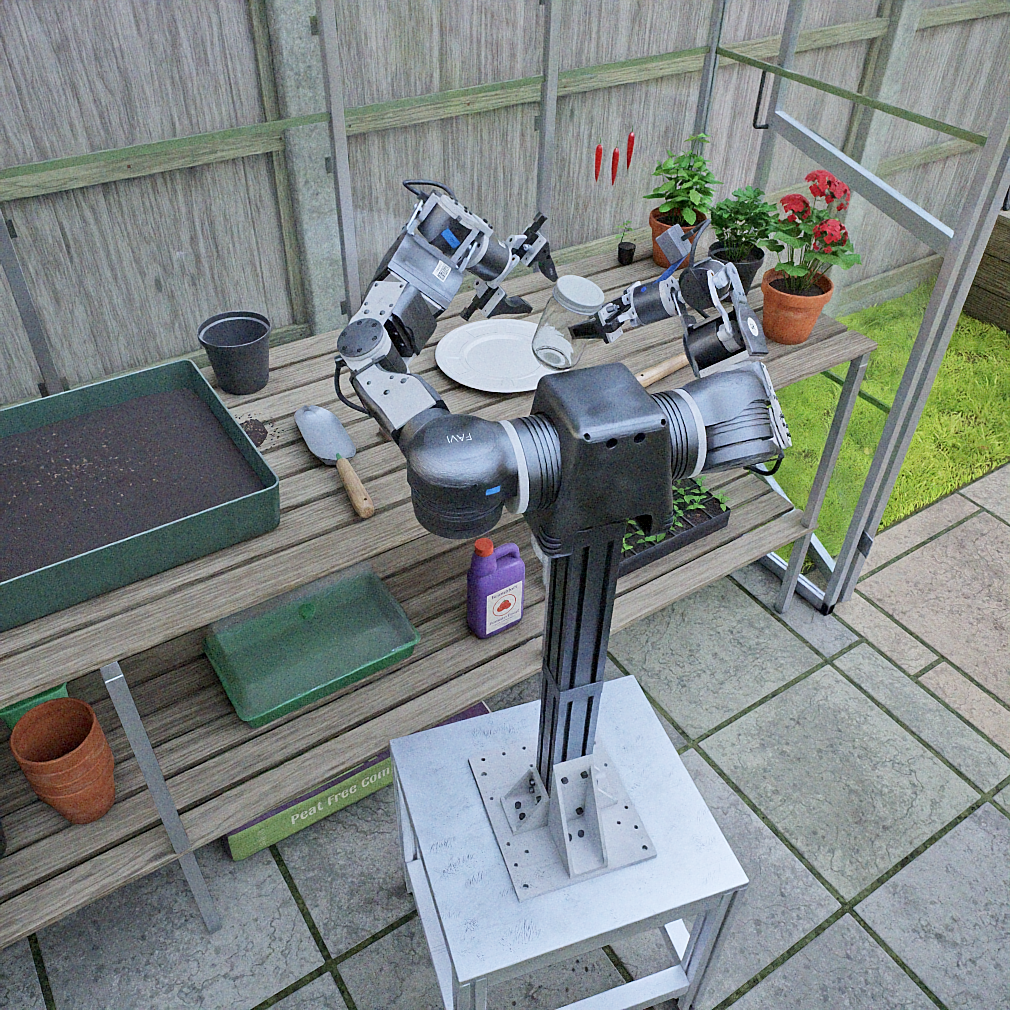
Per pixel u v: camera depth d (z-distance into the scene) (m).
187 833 1.563
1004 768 2.045
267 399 1.682
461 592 2.009
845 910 1.795
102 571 1.271
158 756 1.677
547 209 2.045
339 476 1.516
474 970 1.236
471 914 1.294
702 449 0.957
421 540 2.134
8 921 1.443
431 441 0.891
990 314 3.544
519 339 1.847
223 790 1.637
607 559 1.059
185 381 1.635
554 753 1.269
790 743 2.084
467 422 0.914
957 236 1.719
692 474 0.982
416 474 0.885
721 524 2.173
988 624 2.377
